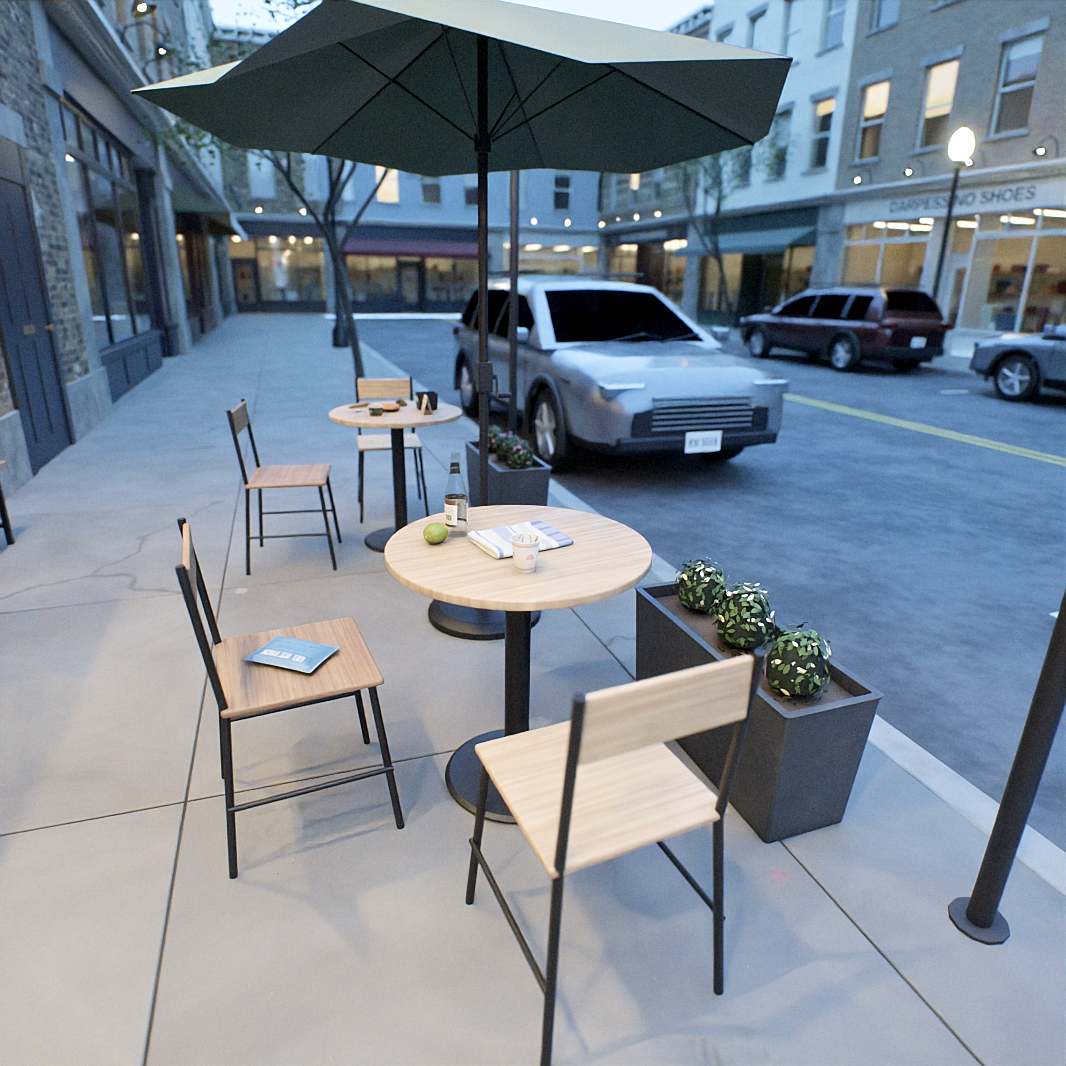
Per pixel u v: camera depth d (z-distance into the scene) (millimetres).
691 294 27660
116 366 8442
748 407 5309
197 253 19536
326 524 3459
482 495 2899
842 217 19906
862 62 18611
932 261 17589
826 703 1717
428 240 32415
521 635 1889
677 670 2163
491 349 7157
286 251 33386
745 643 1988
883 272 21326
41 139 5983
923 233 20974
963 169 16188
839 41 23219
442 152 3184
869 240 19237
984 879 1542
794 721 1675
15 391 4886
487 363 2717
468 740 2207
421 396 3701
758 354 16058
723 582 2230
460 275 36421
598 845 1216
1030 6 14285
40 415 5372
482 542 1789
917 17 16865
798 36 21057
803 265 26003
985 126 15553
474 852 1538
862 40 18525
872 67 18320
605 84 2636
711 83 2123
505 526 1972
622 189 32208
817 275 21064
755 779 1828
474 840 1555
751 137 2621
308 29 1643
